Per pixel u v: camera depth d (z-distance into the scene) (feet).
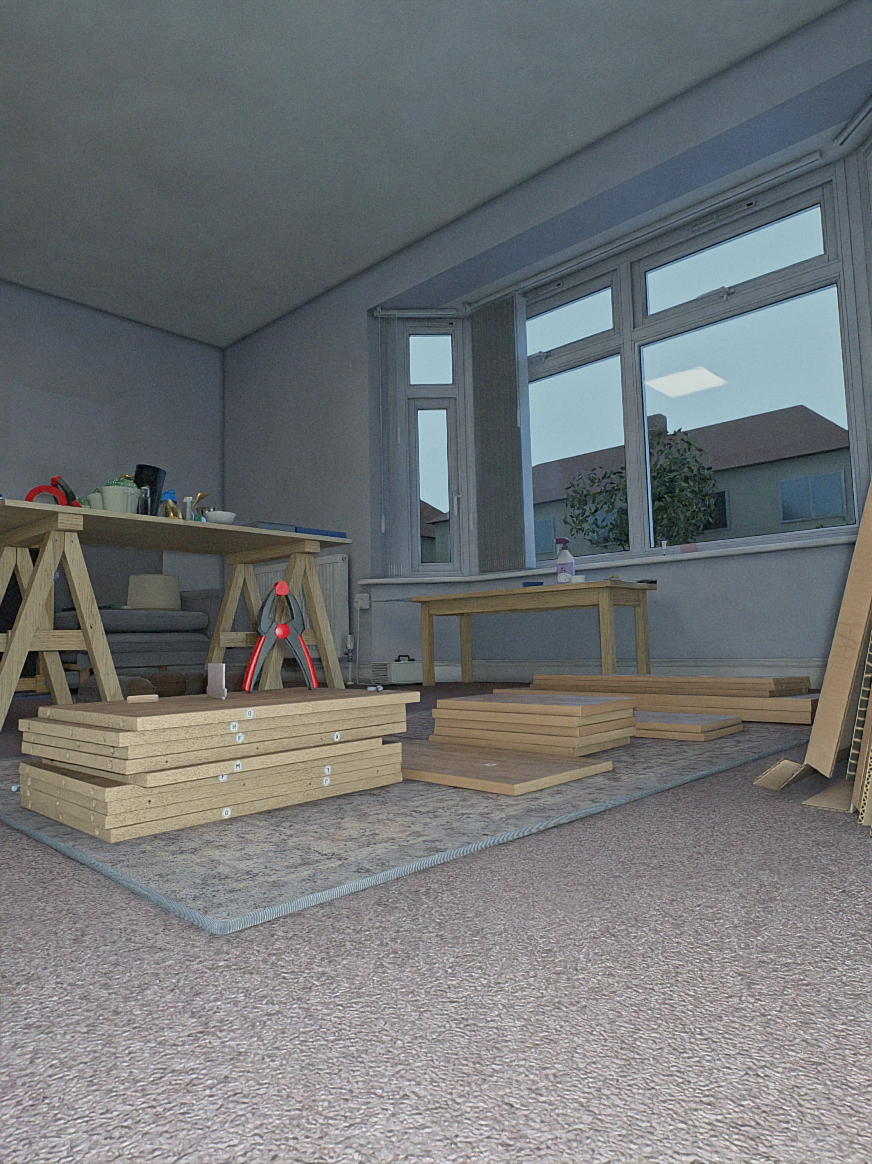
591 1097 1.111
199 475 16.995
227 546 9.423
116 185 11.428
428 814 2.879
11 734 6.371
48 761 3.125
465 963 1.587
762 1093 1.110
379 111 9.984
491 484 13.339
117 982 1.537
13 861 2.455
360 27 8.621
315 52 8.967
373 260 13.840
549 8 8.426
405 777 3.664
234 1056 1.246
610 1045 1.252
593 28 8.716
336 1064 1.215
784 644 9.767
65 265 13.747
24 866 2.394
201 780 2.801
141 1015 1.395
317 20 8.510
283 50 8.925
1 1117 1.098
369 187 11.633
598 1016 1.349
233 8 8.323
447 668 13.439
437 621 13.574
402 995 1.449
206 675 8.827
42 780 2.997
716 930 1.732
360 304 14.231
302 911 1.924
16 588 11.944
